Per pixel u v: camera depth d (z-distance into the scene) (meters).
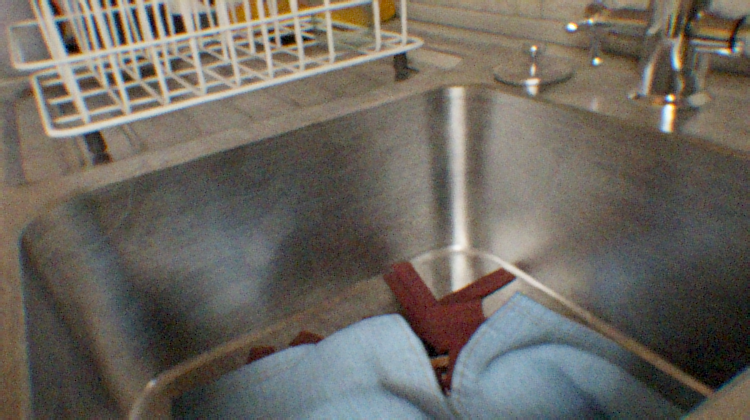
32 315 0.267
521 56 0.539
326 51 0.676
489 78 0.487
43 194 0.365
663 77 0.369
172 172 0.394
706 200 0.338
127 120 0.431
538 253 0.477
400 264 0.512
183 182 0.400
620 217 0.394
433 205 0.528
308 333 0.461
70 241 0.365
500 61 0.531
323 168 0.456
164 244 0.407
